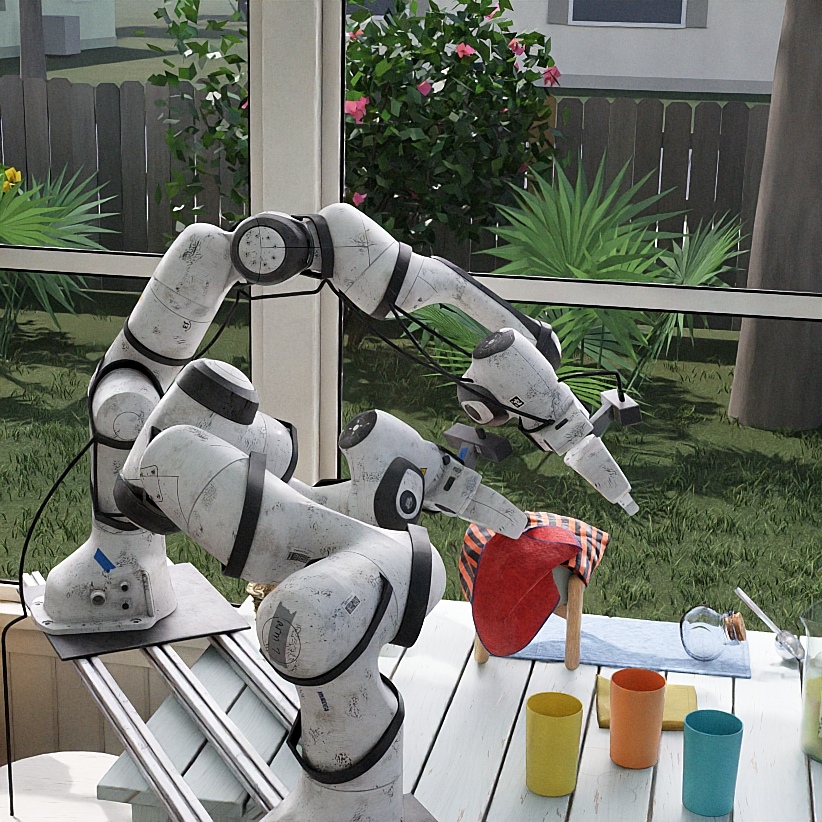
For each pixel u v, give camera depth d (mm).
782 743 2165
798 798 2021
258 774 1988
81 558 2413
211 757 2091
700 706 2269
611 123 8356
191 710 2195
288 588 1570
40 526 5158
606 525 5356
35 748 2943
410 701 2264
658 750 2100
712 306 2494
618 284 2517
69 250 2696
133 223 9060
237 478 1689
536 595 2325
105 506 2386
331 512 1689
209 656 2396
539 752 1994
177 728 2169
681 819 1964
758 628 4391
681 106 8257
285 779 2039
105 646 2336
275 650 1564
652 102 8285
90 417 2294
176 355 2350
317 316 2608
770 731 2199
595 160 8424
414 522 2141
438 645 2453
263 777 1992
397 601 1631
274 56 2492
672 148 8323
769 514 5445
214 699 2256
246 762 2018
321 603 1557
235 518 1667
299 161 2528
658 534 5176
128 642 2352
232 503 1673
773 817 1974
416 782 2051
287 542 1675
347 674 1593
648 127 8322
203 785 2020
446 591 4611
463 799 2000
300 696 1652
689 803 1979
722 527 5336
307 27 2469
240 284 2403
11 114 9036
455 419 6683
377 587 1613
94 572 2392
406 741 2146
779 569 4971
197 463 1701
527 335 2348
